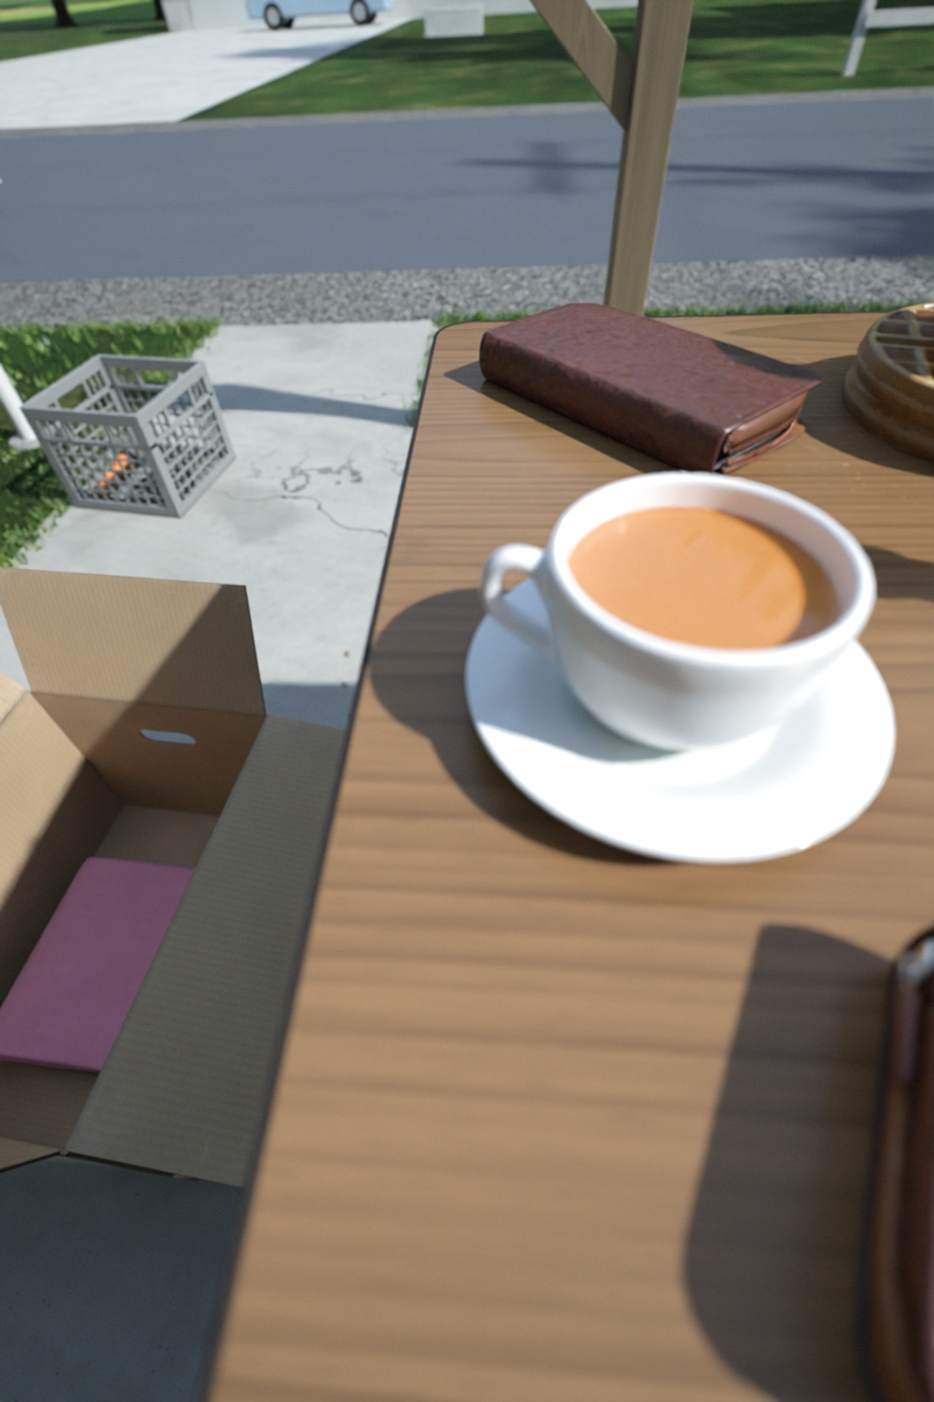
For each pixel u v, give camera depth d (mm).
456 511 339
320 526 1643
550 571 192
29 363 2464
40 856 921
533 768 206
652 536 216
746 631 183
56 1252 710
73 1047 788
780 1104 158
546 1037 170
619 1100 160
